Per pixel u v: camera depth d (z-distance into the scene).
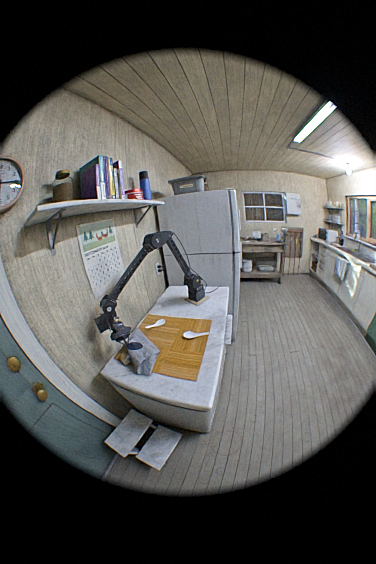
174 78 0.324
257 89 0.347
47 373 0.322
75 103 0.265
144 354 0.578
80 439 0.280
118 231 0.896
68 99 0.211
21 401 0.146
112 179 0.566
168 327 0.820
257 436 0.525
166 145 1.378
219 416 0.802
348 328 1.077
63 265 0.523
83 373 0.536
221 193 1.087
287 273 3.059
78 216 0.583
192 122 0.904
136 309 1.085
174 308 1.002
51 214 0.354
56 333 0.449
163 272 1.550
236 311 1.449
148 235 0.733
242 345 1.547
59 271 0.502
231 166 2.364
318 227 2.397
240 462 0.346
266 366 1.183
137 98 0.467
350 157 0.625
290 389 0.826
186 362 0.578
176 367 0.557
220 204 1.125
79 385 0.482
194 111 0.721
